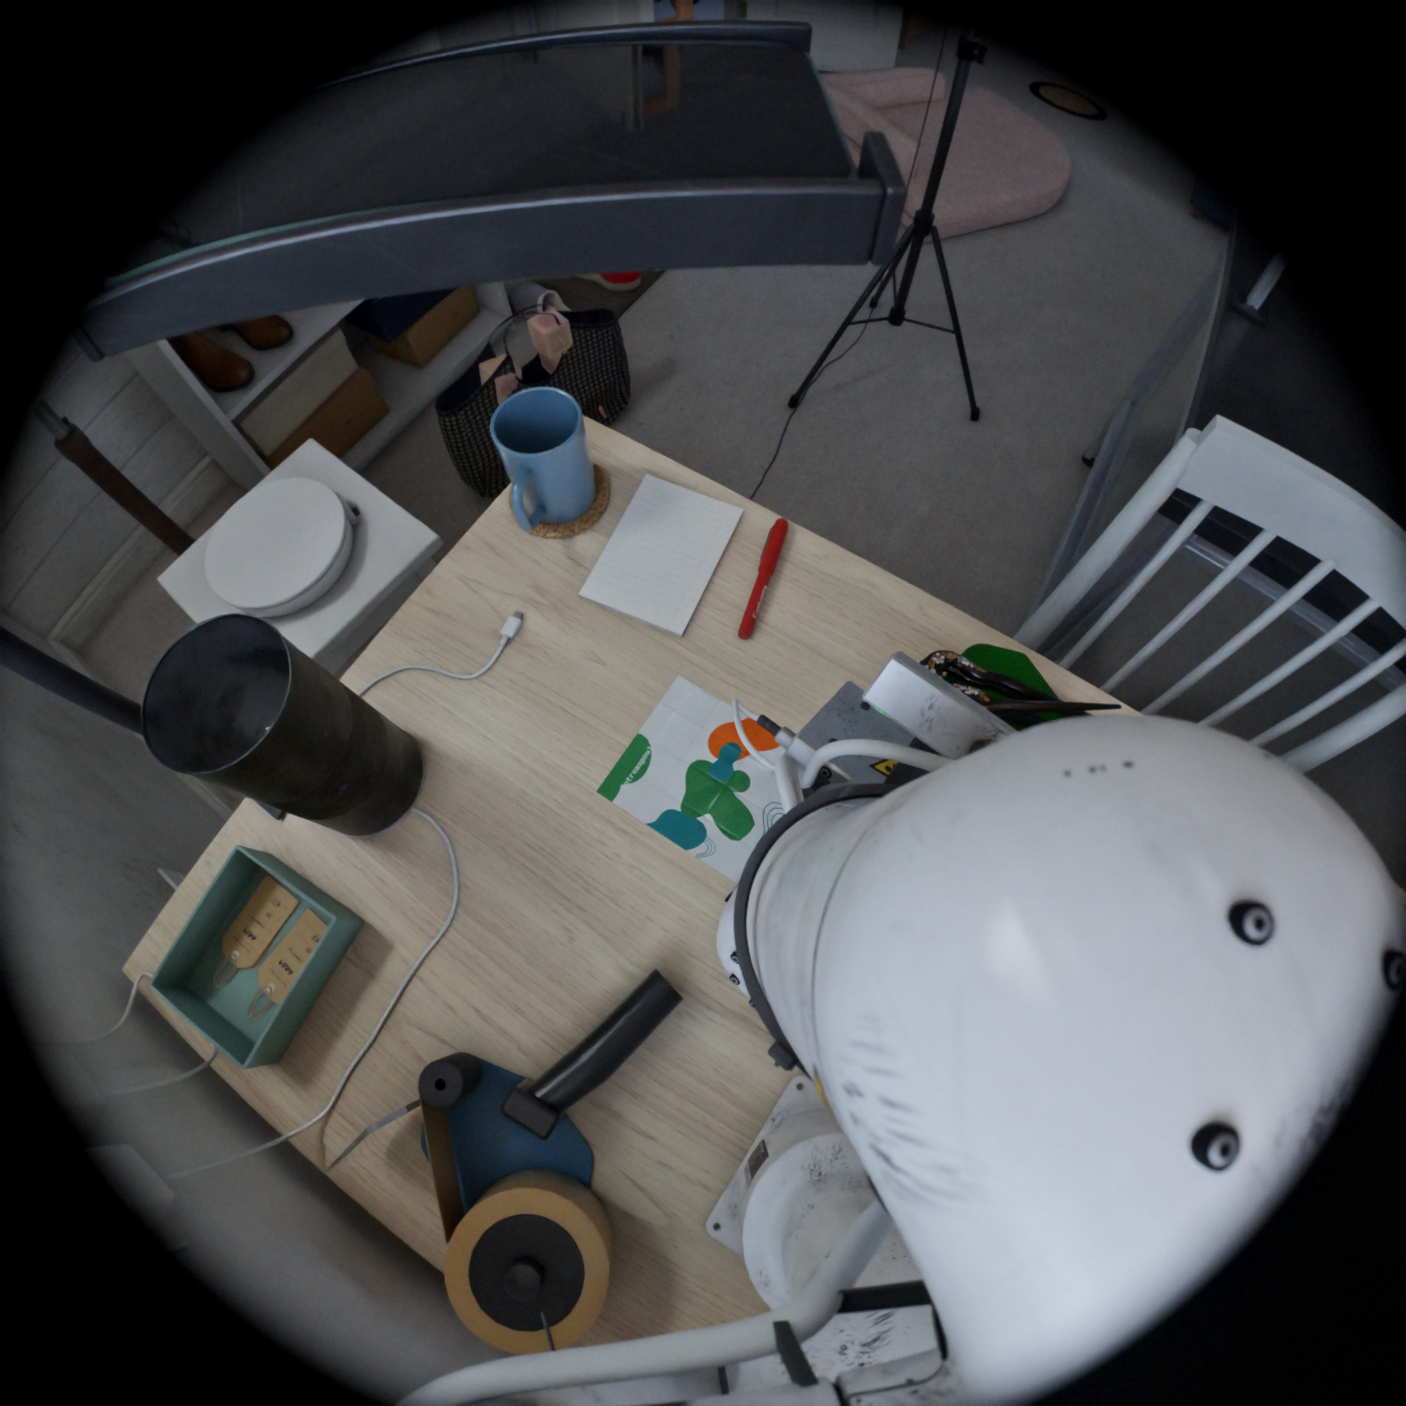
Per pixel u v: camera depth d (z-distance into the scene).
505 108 0.111
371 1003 0.483
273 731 0.349
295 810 0.430
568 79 0.115
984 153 1.884
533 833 0.527
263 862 0.477
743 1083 0.465
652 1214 0.436
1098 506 1.256
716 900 0.509
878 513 1.514
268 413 1.298
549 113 0.110
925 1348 0.197
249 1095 0.457
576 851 0.522
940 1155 0.062
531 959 0.495
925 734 0.293
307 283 0.104
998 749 0.081
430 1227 0.430
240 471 1.421
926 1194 0.064
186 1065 0.468
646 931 0.501
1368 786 1.286
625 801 0.535
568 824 0.529
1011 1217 0.055
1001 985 0.061
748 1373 0.198
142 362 1.115
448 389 1.280
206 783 1.260
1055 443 1.591
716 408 1.622
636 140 0.106
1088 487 1.274
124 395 1.220
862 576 0.605
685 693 0.566
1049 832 0.066
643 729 0.555
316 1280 0.353
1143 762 0.067
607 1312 0.413
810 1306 0.104
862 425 1.603
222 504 1.545
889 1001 0.071
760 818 0.530
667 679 0.571
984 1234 0.057
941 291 1.782
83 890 0.580
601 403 1.518
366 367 1.625
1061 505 1.526
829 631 0.586
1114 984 0.056
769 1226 0.370
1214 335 0.788
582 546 0.617
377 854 0.521
